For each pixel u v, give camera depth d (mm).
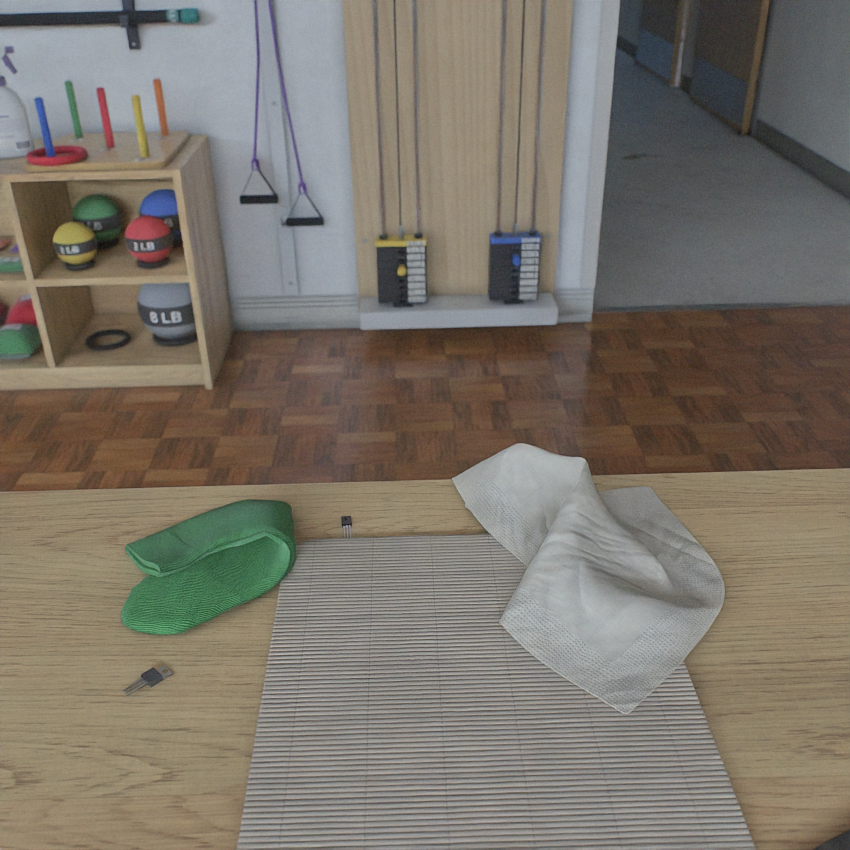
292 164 2679
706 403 2453
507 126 2597
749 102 5042
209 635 620
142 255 2429
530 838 476
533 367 2662
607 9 2478
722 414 2399
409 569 670
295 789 506
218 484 2160
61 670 594
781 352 2714
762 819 488
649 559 652
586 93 2593
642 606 601
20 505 760
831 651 595
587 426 2360
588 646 589
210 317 2587
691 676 578
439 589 650
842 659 588
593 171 2702
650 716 545
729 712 552
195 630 624
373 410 2458
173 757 532
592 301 2911
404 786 506
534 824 484
